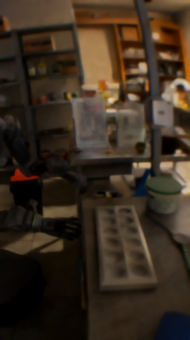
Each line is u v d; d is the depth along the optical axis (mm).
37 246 2211
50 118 3540
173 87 4241
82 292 648
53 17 2753
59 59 2882
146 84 4561
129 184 1771
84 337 1378
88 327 455
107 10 4222
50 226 889
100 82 4043
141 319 439
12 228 897
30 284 1503
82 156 1385
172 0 2708
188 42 3685
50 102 3183
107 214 766
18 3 2695
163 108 1010
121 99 5268
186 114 3364
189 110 3370
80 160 1357
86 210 817
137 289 506
